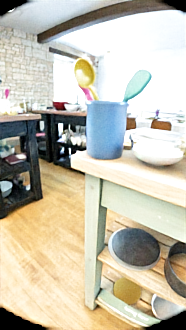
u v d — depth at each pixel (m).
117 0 2.172
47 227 1.329
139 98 5.288
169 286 0.441
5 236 1.190
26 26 3.106
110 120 0.370
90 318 0.686
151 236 0.641
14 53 3.338
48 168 2.579
